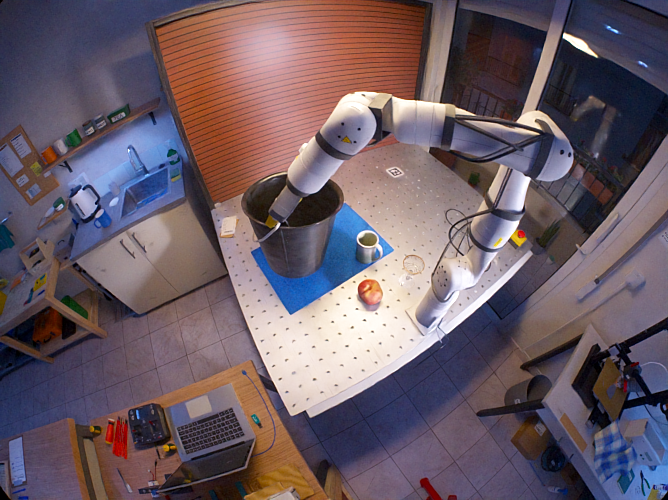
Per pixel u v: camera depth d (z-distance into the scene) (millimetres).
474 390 1363
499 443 1098
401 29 975
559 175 281
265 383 1005
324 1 737
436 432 1219
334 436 1244
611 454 405
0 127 509
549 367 1199
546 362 1221
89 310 1477
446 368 1483
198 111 863
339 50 957
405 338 832
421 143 347
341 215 1183
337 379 751
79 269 1333
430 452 1138
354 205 1229
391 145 1585
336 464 1127
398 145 1588
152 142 1317
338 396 718
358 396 1405
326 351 811
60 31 483
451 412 1290
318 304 919
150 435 592
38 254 1033
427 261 1028
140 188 1376
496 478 943
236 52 762
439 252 1055
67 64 628
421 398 1372
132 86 986
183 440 631
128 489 445
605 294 764
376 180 1349
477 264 575
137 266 1330
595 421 514
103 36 669
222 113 931
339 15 814
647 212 491
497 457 1038
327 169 429
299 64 933
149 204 1187
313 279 979
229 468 473
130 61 874
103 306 1698
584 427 556
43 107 666
